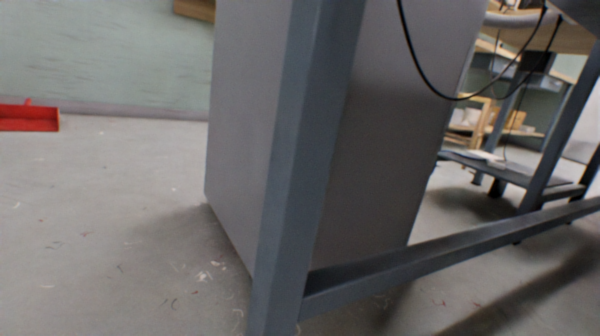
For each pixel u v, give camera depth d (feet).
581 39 3.725
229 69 2.296
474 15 2.071
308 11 0.841
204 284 2.106
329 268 1.475
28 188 2.835
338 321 2.017
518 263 3.232
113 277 2.013
